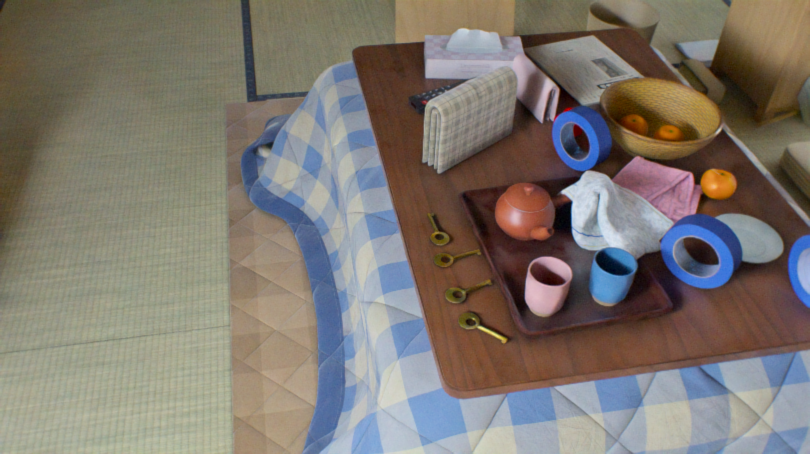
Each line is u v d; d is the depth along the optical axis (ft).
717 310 4.066
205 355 5.492
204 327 5.690
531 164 5.005
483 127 4.957
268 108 7.905
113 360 5.436
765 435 3.948
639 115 5.361
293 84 8.328
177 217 6.618
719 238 3.930
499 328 3.929
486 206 4.631
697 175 4.964
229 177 7.016
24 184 6.902
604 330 3.938
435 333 3.892
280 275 6.082
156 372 5.367
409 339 3.999
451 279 4.187
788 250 4.440
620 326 3.962
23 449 4.882
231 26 9.305
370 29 9.345
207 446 4.935
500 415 3.696
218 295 5.938
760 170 5.210
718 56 8.561
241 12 9.595
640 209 4.527
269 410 5.122
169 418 5.086
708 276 4.094
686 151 4.821
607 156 4.832
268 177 6.703
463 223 4.542
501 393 3.702
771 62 7.674
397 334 4.040
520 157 5.060
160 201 6.774
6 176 6.982
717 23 9.724
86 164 7.150
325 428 4.937
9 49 8.736
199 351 5.518
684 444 3.859
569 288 4.127
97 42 8.915
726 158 5.116
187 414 5.113
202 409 5.146
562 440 3.726
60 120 7.686
